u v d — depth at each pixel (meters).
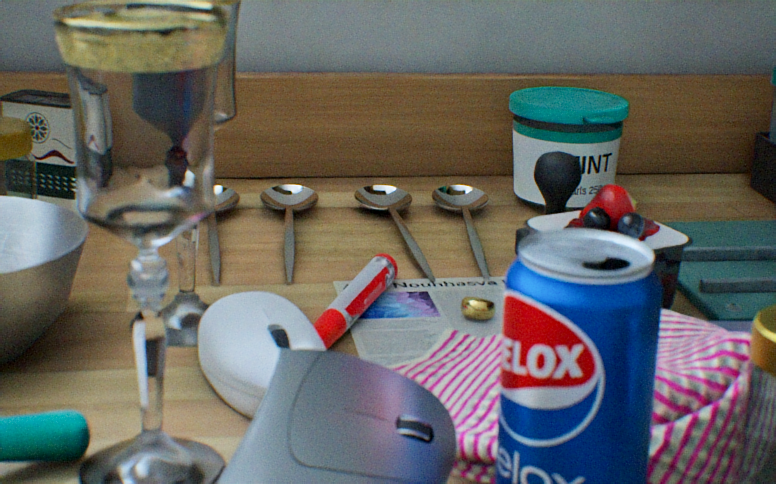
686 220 1.015
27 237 0.782
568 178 0.873
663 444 0.569
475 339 0.719
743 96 1.139
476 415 0.625
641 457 0.524
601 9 1.119
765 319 0.553
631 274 0.499
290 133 1.082
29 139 0.838
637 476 0.524
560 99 1.030
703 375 0.597
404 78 1.085
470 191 1.033
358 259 0.899
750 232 0.962
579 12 1.117
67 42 0.523
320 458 0.536
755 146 1.097
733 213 1.038
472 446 0.598
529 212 1.021
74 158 0.948
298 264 0.885
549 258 0.516
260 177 1.088
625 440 0.513
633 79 1.118
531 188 1.018
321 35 1.086
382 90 1.085
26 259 0.781
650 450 0.568
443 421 0.572
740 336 0.610
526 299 0.505
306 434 0.537
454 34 1.104
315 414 0.540
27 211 0.783
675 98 1.129
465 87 1.096
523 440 0.519
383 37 1.095
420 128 1.099
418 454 0.557
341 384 0.548
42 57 1.054
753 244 0.935
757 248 0.899
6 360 0.711
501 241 0.948
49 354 0.726
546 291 0.500
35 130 0.951
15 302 0.676
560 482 0.514
